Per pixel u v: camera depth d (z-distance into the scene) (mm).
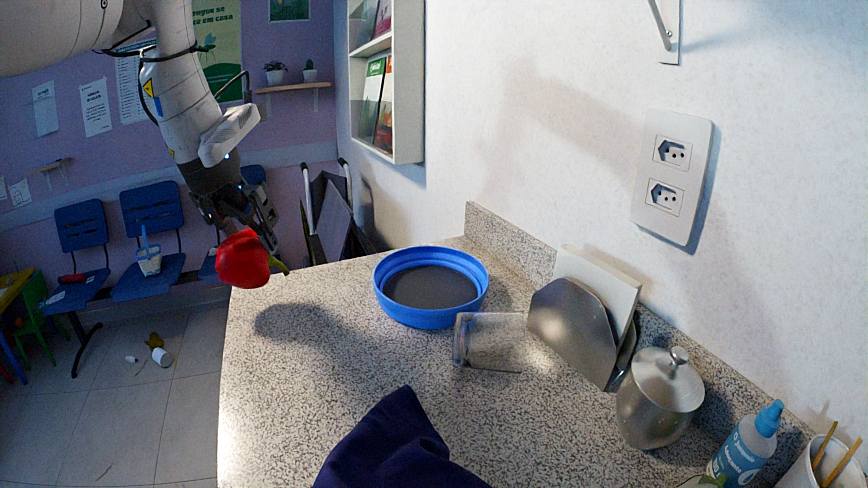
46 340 1286
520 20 441
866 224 81
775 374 165
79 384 1099
